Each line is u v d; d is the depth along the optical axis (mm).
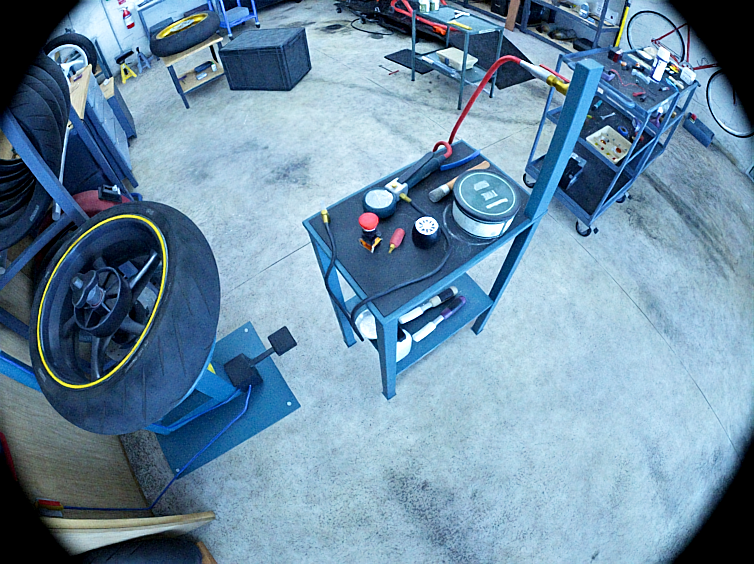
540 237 1741
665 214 1806
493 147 2076
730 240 1695
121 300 682
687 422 1197
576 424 1290
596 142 1360
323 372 1471
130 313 766
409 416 1368
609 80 1094
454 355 1479
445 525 1145
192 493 1215
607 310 1526
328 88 2478
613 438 1235
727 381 1248
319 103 2378
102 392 543
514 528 1108
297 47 2340
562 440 1265
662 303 1518
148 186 2101
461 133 2146
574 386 1370
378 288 739
